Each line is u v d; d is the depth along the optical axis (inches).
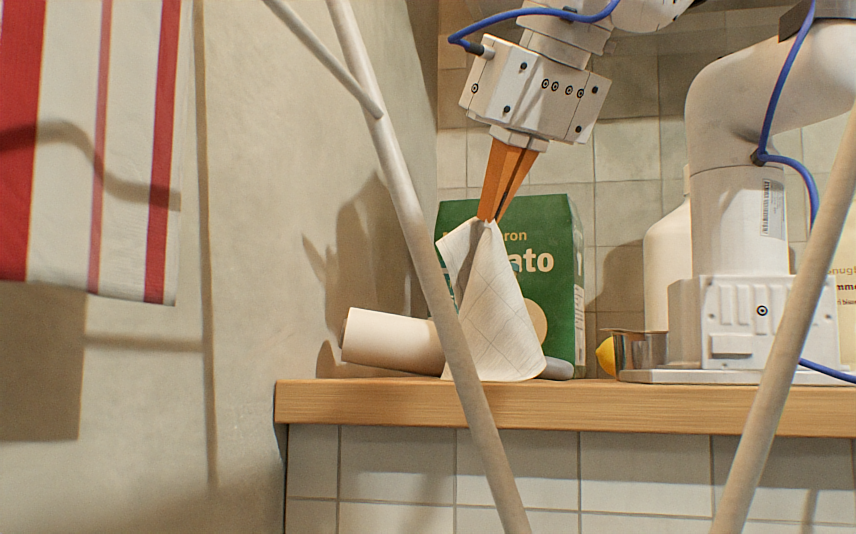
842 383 24.18
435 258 18.02
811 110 25.88
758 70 26.60
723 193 27.62
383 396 26.06
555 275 41.17
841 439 23.93
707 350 25.37
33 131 11.69
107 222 13.69
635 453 25.19
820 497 23.85
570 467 25.58
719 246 27.51
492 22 24.32
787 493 24.07
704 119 28.45
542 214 41.83
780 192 27.68
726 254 27.33
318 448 27.55
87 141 12.70
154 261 14.96
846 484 23.74
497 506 16.96
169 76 15.52
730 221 27.39
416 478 26.66
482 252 28.43
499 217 28.95
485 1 50.27
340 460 27.32
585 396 24.62
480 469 26.22
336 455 27.38
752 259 27.02
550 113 27.53
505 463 17.07
